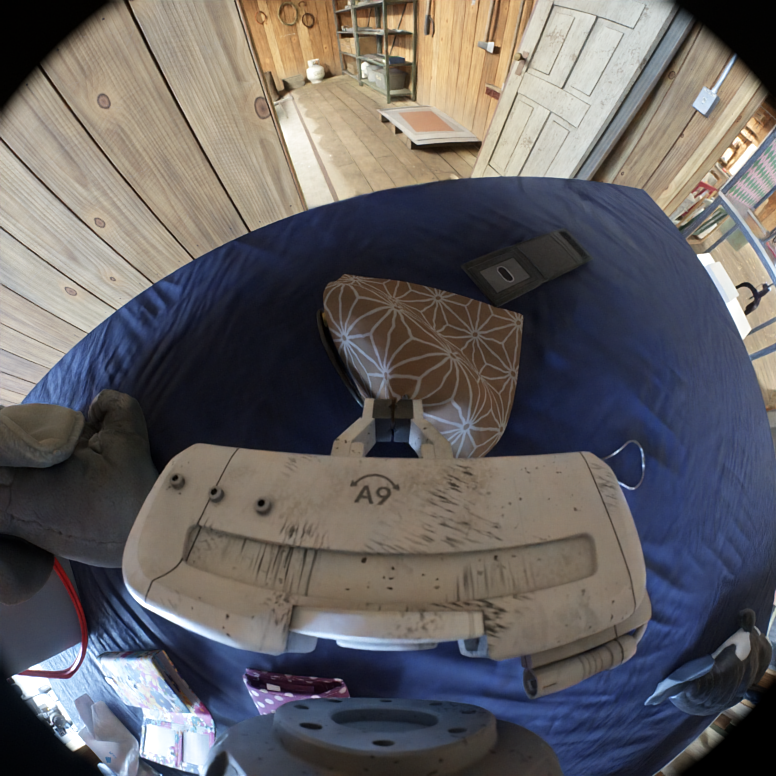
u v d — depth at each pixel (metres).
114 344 0.245
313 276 0.250
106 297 0.492
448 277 0.245
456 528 0.076
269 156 0.415
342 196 1.470
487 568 0.067
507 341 0.225
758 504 0.148
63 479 0.091
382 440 0.140
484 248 0.255
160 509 0.069
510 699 0.134
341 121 1.890
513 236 0.261
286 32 1.583
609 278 0.247
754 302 1.032
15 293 0.233
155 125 0.220
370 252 0.256
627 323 0.231
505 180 0.294
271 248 0.264
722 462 0.179
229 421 0.214
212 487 0.081
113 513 0.118
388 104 2.022
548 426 0.205
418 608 0.057
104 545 0.106
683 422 0.198
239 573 0.062
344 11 1.366
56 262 0.291
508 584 0.062
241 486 0.085
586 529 0.070
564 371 0.218
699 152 0.332
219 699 0.130
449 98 1.584
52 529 0.073
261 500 0.079
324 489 0.087
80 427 0.109
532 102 0.756
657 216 0.296
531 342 0.226
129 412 0.183
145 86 0.138
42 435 0.077
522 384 0.216
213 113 0.265
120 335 0.247
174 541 0.064
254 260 0.261
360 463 0.097
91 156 0.178
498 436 0.194
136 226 0.388
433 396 0.147
